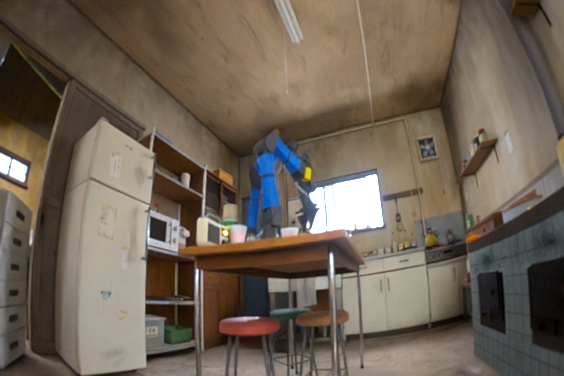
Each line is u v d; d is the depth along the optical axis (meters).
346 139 3.873
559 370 0.338
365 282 2.726
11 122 2.383
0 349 0.573
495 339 0.897
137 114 2.442
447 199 3.027
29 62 2.696
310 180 1.325
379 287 2.646
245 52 2.554
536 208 0.584
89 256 1.219
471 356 1.180
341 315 1.168
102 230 1.345
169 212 2.792
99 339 1.158
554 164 0.911
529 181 1.248
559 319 0.396
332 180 3.833
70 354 1.042
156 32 2.147
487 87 1.736
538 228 0.573
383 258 2.709
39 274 1.189
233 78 2.888
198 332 0.935
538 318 0.521
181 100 3.129
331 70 2.837
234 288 3.201
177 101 3.128
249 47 2.498
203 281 2.635
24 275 1.030
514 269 0.758
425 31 2.212
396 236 3.225
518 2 0.794
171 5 1.923
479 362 1.040
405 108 3.445
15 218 0.903
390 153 3.533
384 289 2.617
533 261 0.603
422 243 3.046
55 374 0.882
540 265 0.541
